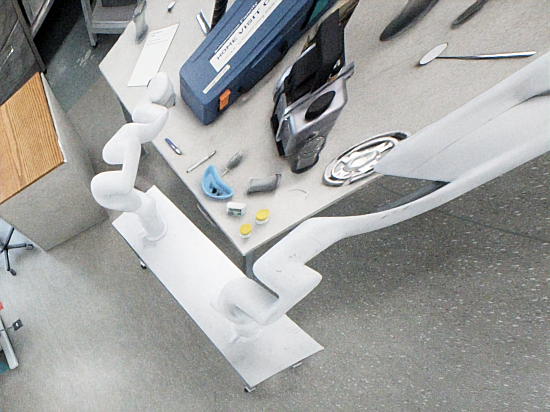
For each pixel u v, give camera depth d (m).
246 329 1.254
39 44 3.425
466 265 1.815
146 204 1.499
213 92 1.536
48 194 2.350
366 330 1.872
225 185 1.527
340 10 1.391
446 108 1.322
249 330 1.259
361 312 1.890
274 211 1.445
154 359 2.397
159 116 1.333
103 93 2.951
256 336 1.463
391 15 1.439
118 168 2.768
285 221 1.420
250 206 1.494
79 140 2.771
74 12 3.232
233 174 1.550
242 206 1.450
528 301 1.756
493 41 1.331
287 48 1.502
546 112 0.772
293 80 1.365
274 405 1.997
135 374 2.452
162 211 1.773
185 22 1.795
